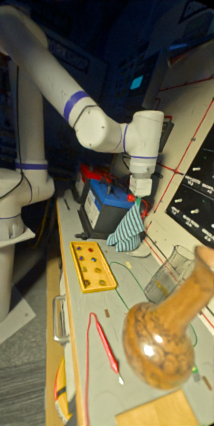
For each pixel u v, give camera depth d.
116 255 0.687
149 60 0.889
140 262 0.697
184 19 0.786
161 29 0.957
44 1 5.725
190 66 0.713
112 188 0.822
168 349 0.288
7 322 1.065
